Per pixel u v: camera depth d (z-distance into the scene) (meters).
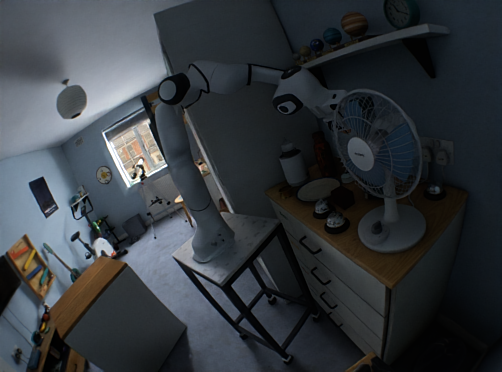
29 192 1.723
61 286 1.712
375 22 0.552
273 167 1.172
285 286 1.426
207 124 0.988
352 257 0.543
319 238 0.729
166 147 0.746
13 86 0.639
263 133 1.104
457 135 0.504
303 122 1.173
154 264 2.615
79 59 1.114
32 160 1.932
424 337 0.817
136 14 1.060
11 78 0.559
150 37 1.564
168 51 0.820
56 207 2.303
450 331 0.741
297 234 0.964
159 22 0.755
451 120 0.503
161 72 2.860
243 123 1.052
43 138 1.950
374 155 0.444
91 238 3.032
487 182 0.448
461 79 0.401
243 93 1.013
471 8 0.237
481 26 0.246
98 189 3.477
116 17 0.944
